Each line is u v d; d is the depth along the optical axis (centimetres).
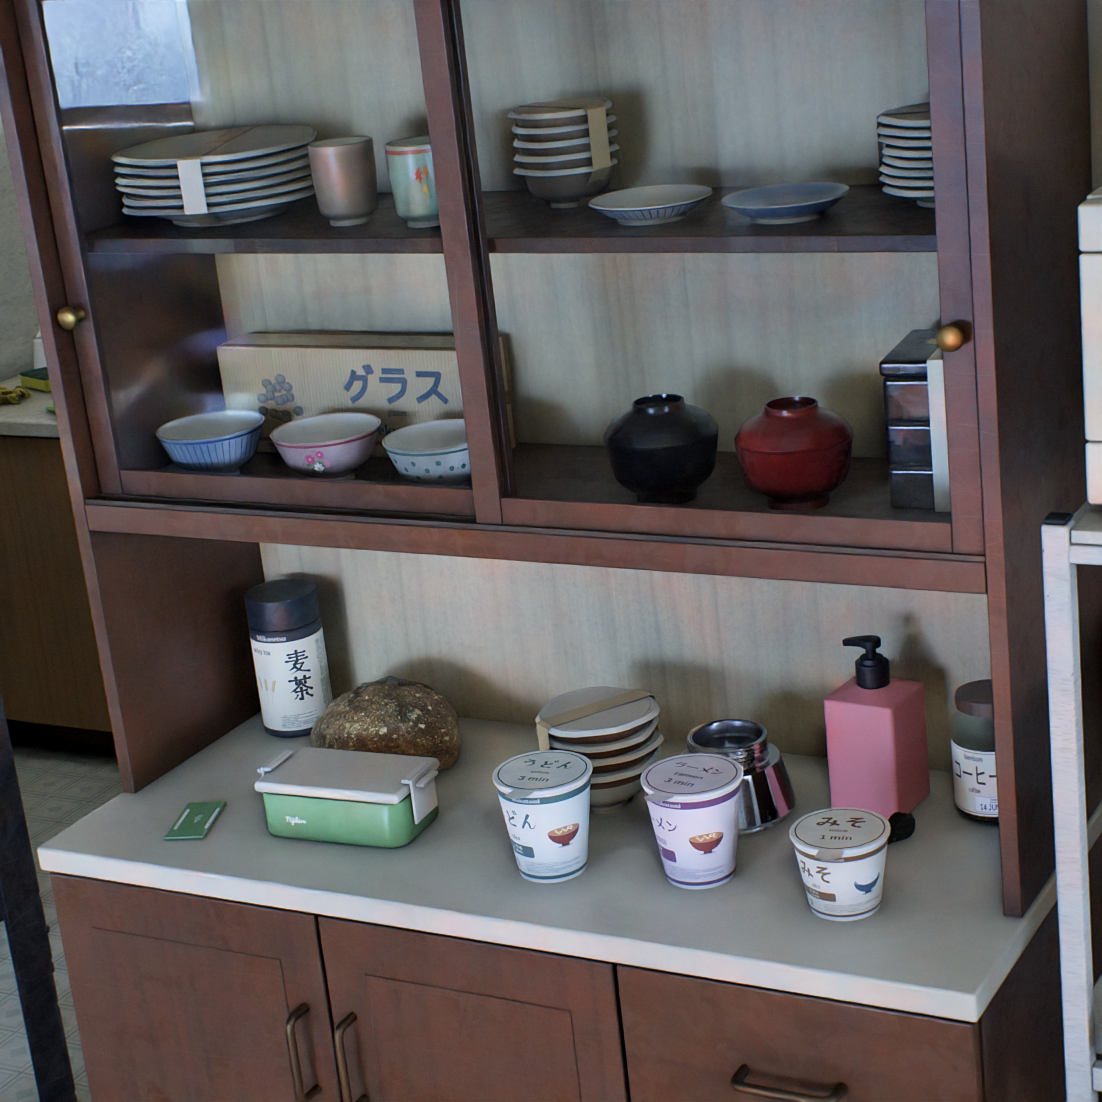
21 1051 381.0
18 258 508.4
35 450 470.9
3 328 505.5
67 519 473.0
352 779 241.7
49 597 482.7
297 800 242.2
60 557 477.4
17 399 482.6
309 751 250.2
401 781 239.1
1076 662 185.4
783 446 216.4
